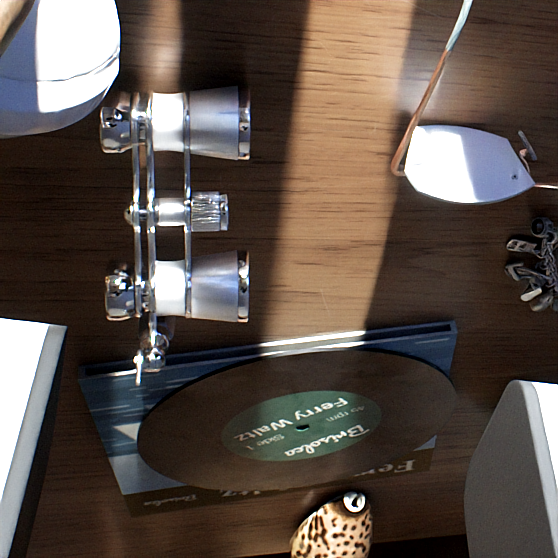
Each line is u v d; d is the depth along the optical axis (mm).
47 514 636
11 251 428
